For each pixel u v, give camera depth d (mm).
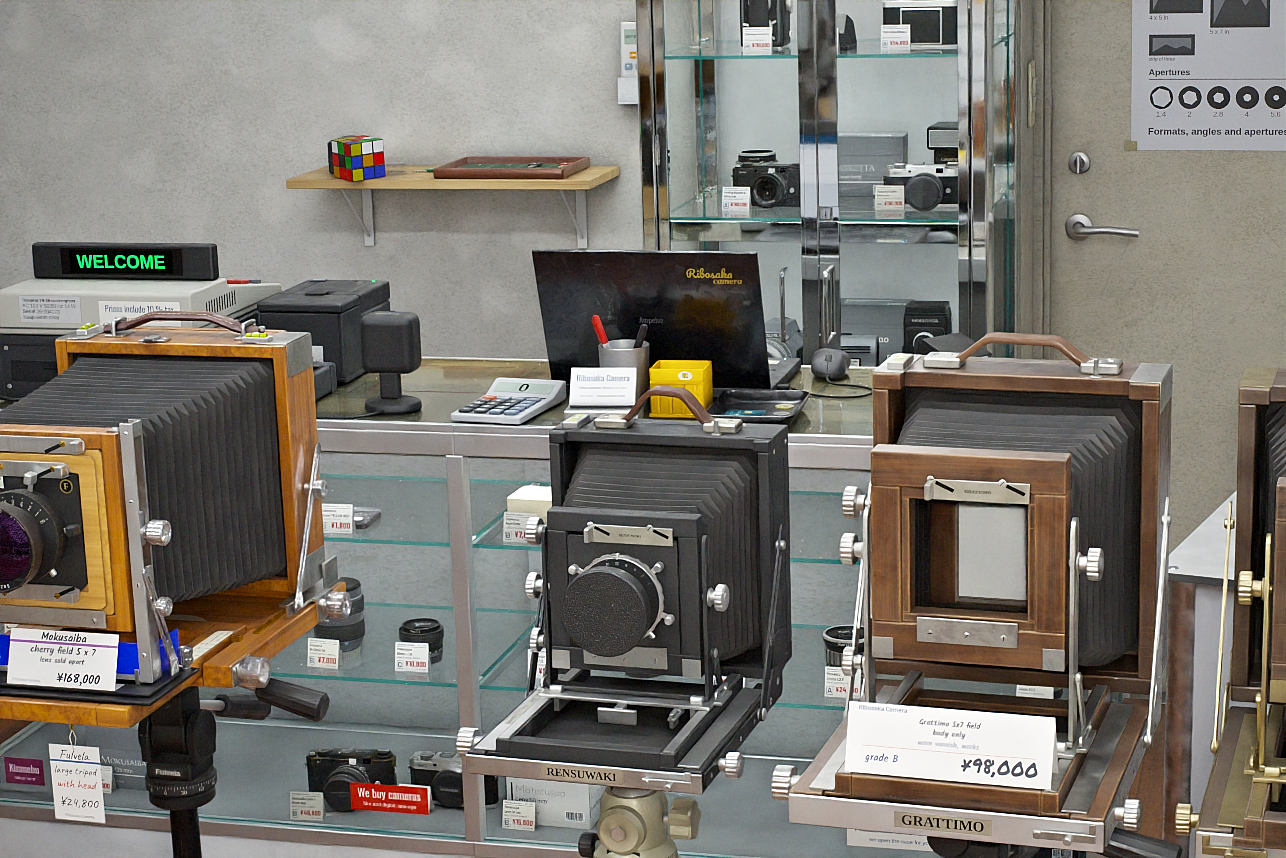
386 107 4840
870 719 1768
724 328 3478
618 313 3506
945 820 1741
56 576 2035
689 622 2061
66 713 2021
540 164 4715
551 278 3501
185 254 3670
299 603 2257
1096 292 4823
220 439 2170
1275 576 1696
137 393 2174
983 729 1742
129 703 2012
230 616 2306
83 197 5054
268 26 4865
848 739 1772
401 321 3478
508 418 3411
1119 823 3596
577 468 2181
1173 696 2830
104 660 2031
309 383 2283
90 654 2035
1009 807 1731
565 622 2038
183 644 2212
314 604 2293
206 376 2212
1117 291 4812
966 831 1738
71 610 2039
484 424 3428
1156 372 1922
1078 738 1819
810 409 3465
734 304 3453
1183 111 4700
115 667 2028
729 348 3494
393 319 3483
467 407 3452
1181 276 4773
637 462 2168
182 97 4947
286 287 4982
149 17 4926
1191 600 2796
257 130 4921
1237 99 4669
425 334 4927
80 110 5012
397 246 4900
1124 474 1908
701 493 2105
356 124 4864
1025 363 1974
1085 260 4814
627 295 3486
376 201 4890
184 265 3674
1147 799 4440
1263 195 4698
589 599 2026
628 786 1980
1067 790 1753
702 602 2064
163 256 3678
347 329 3705
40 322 3645
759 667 2166
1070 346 1941
